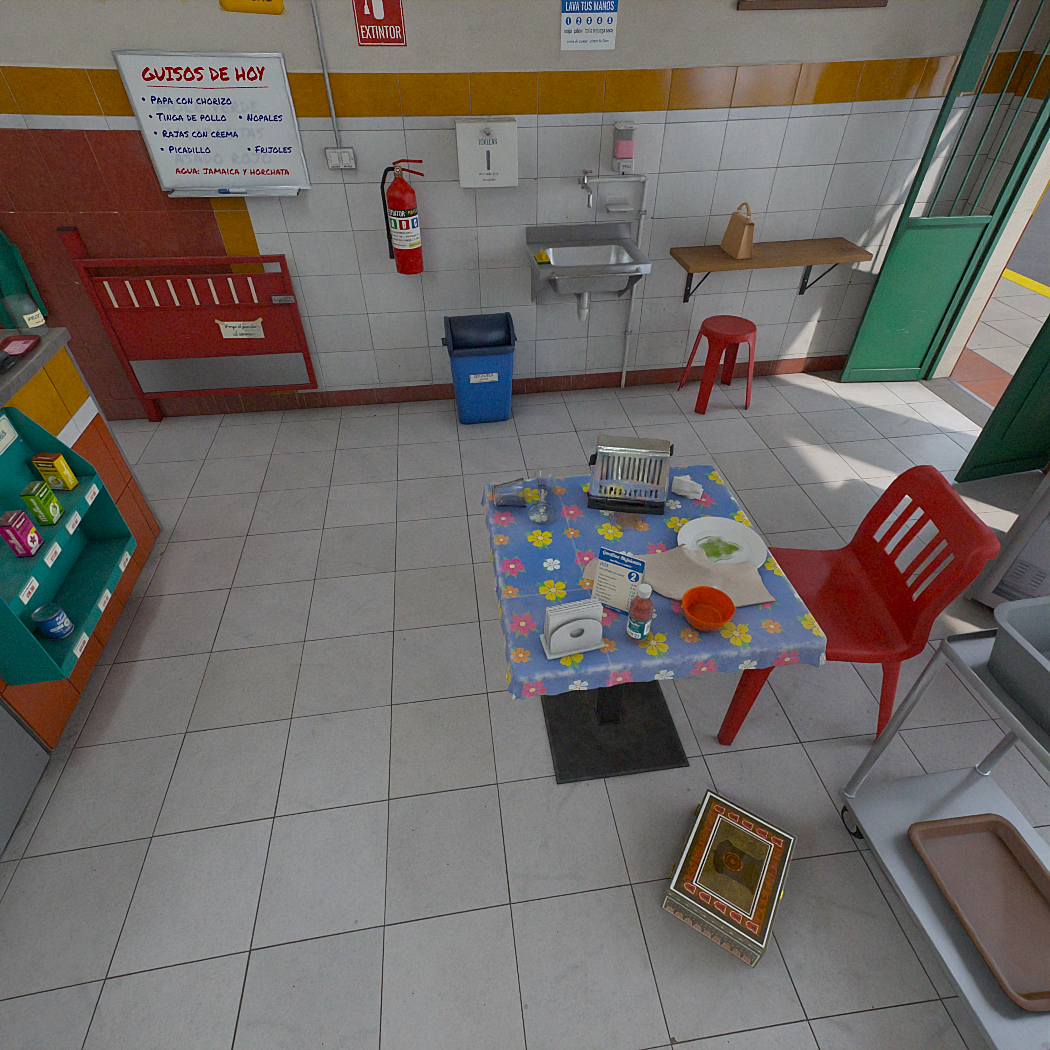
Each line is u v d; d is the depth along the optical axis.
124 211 2.897
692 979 1.534
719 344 3.366
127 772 1.938
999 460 3.038
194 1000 1.510
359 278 3.215
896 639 1.758
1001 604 1.231
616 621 1.410
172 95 2.652
